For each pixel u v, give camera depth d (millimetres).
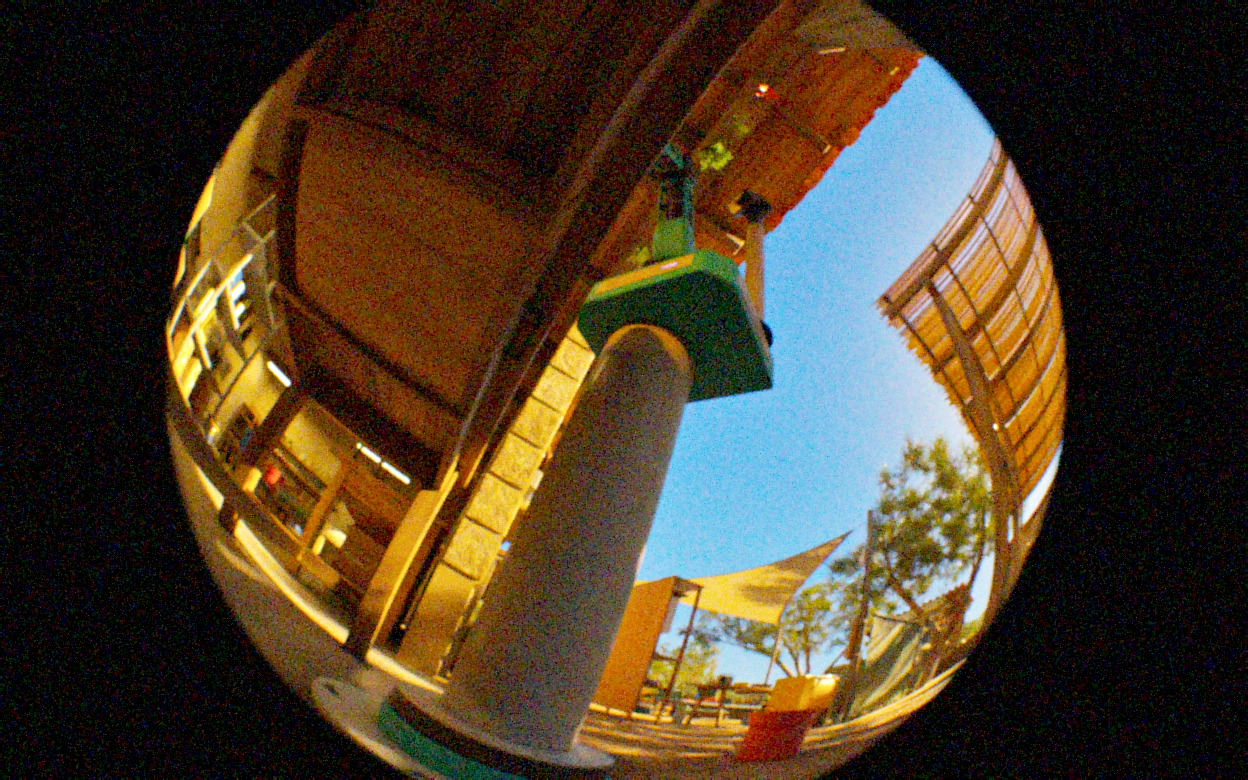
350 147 435
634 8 320
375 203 502
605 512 486
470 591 1559
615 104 340
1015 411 2094
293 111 355
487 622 387
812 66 1574
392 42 372
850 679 2438
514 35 374
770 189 2246
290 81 2039
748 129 1727
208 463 279
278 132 2931
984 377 1972
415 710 243
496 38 379
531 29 365
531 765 215
